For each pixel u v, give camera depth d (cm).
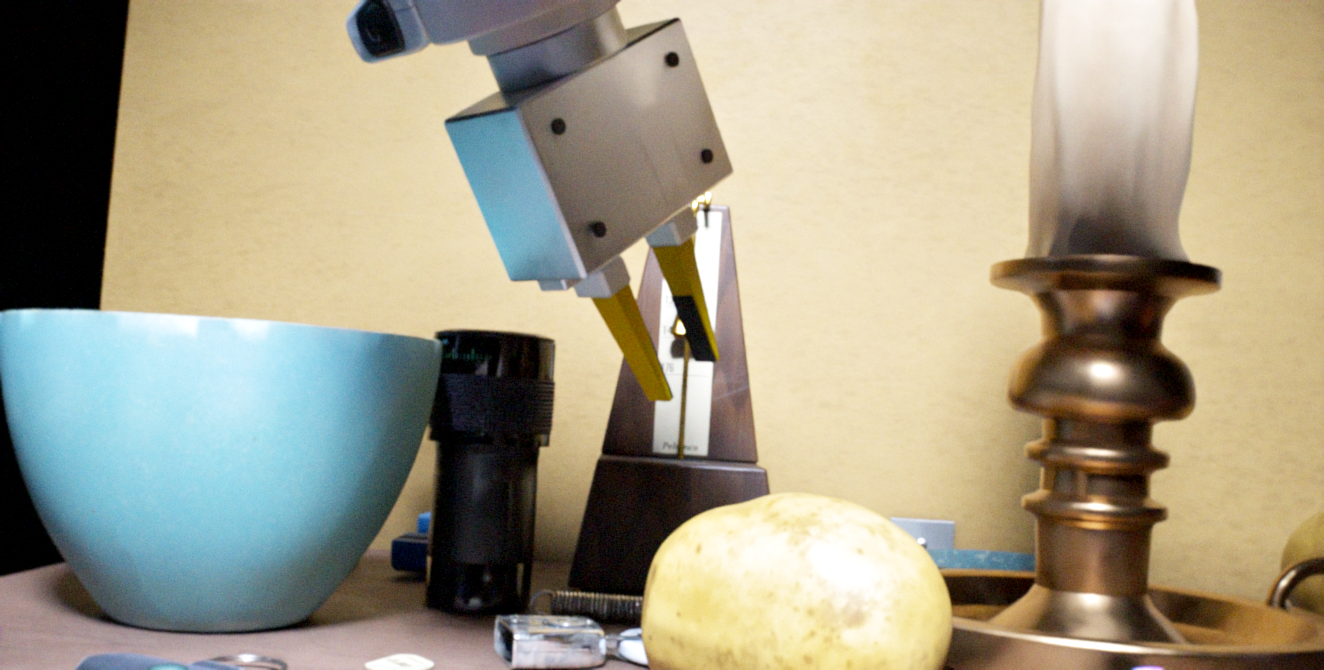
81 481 45.5
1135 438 46.9
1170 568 75.8
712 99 79.6
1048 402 46.7
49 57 586.2
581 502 78.2
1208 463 76.2
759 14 79.8
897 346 77.8
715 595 37.3
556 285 47.4
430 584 58.2
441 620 55.2
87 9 438.2
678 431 69.0
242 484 45.7
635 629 51.5
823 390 77.8
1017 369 48.4
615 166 47.0
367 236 80.2
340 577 51.7
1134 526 46.5
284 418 45.8
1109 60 47.1
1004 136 78.3
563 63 45.5
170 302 80.7
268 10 81.7
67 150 697.0
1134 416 45.7
